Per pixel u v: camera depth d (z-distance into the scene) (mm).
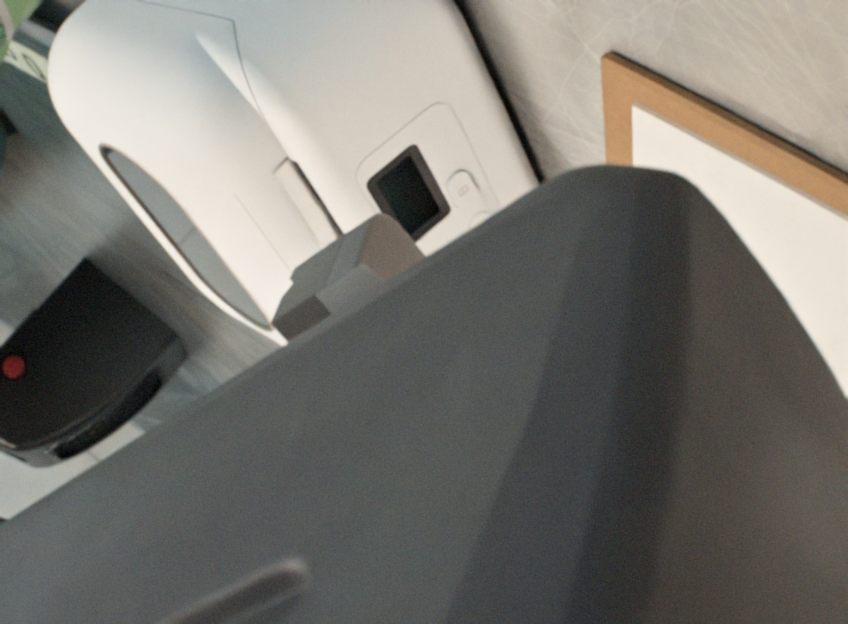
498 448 77
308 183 273
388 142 271
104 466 126
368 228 160
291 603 85
